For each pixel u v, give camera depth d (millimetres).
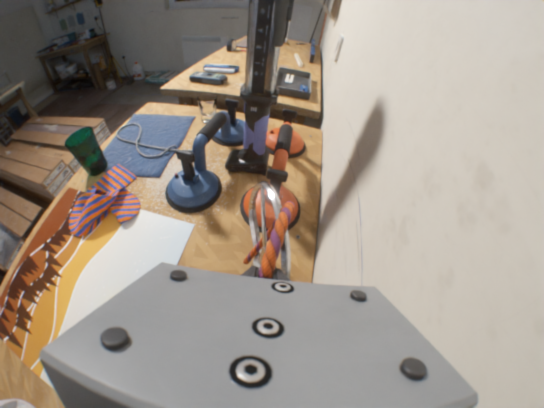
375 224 167
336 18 695
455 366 53
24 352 180
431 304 81
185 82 666
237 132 486
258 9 194
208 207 383
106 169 416
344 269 212
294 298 64
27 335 197
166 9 1901
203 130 366
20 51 1585
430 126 108
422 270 96
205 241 345
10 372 152
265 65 258
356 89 295
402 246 121
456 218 79
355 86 302
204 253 333
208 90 629
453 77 83
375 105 209
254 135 366
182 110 579
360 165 233
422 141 116
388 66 178
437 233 91
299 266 335
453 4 69
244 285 69
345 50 423
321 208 396
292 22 1889
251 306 57
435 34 94
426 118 112
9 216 817
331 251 272
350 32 386
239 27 2042
